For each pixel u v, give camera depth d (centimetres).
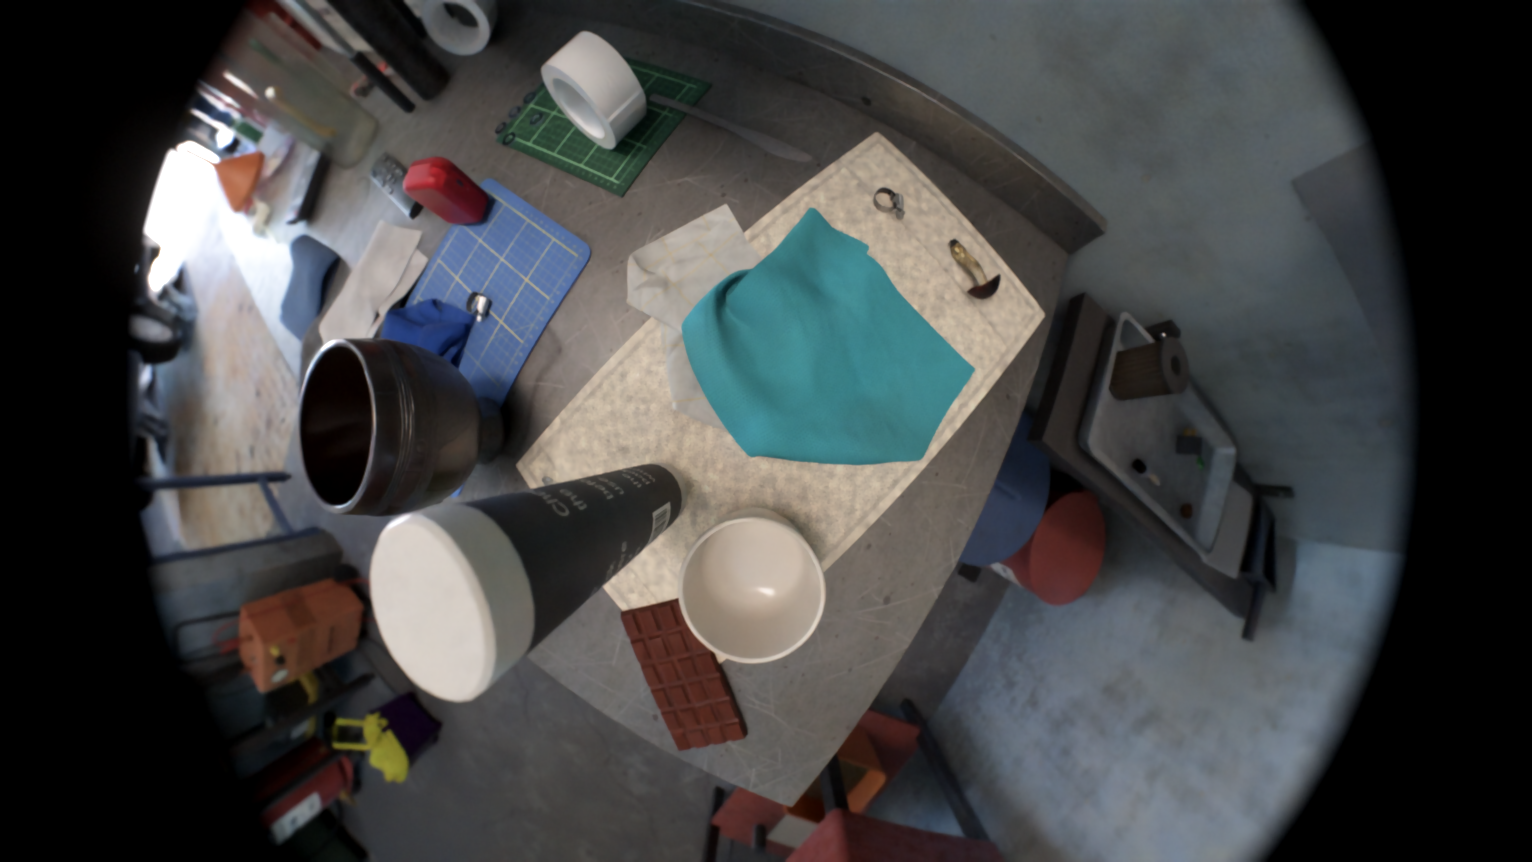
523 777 105.6
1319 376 17.4
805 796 81.5
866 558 30.3
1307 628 25.5
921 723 99.1
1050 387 36.7
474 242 31.8
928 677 114.1
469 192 28.3
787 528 22.1
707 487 30.1
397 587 6.5
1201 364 30.7
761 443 28.6
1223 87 11.3
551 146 33.0
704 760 28.2
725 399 28.8
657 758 109.3
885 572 30.2
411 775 101.3
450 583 6.6
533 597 8.6
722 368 28.5
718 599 26.9
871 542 30.4
